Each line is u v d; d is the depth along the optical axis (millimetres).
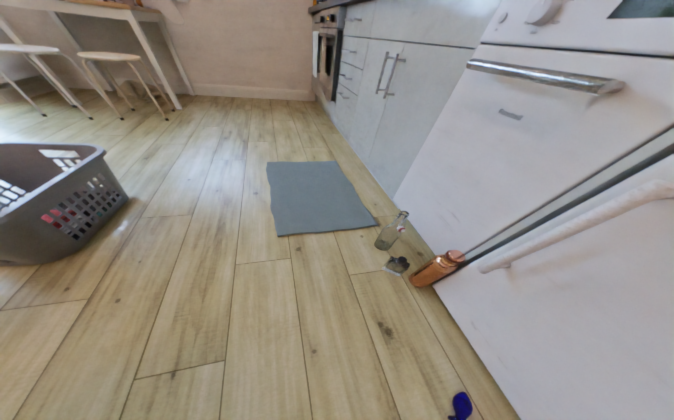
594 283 309
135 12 1390
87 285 617
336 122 1888
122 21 1733
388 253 827
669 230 242
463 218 579
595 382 324
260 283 676
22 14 1605
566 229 285
